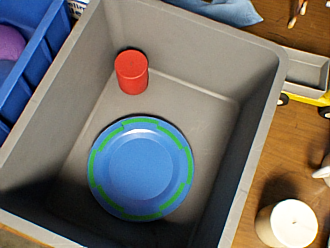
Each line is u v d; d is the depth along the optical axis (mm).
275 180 582
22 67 451
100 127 601
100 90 612
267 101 445
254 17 692
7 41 612
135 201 552
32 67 498
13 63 638
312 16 700
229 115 616
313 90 565
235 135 564
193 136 600
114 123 585
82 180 568
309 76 604
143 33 556
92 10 485
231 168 486
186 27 502
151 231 544
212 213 485
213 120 612
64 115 513
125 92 617
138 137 590
